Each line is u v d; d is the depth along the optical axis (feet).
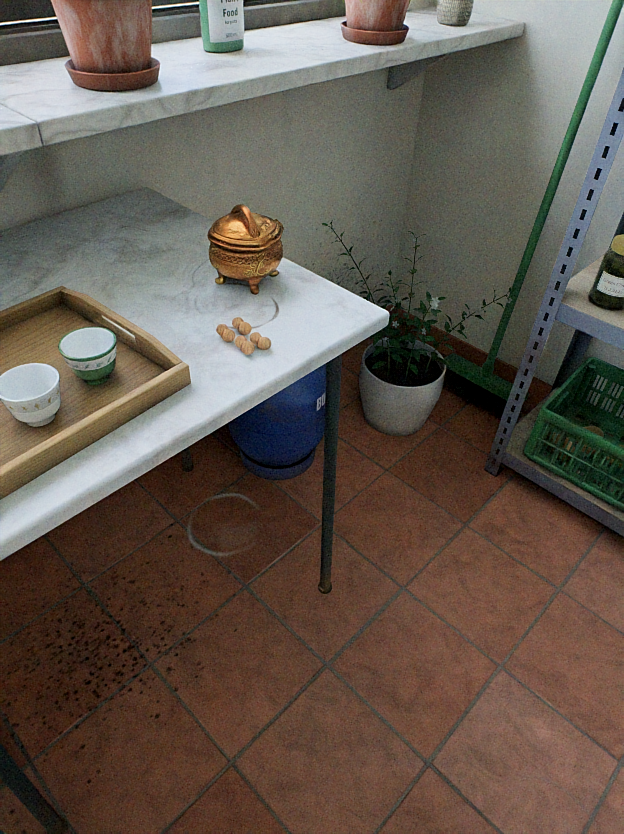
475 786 3.455
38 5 3.130
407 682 3.891
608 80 4.282
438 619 4.230
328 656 4.003
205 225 3.317
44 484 1.895
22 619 4.124
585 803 3.409
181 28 3.561
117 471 1.950
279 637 4.088
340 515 4.885
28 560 4.474
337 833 3.262
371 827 3.288
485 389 5.816
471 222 5.614
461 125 5.230
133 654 3.964
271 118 4.265
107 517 4.789
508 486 5.188
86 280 2.834
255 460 5.028
